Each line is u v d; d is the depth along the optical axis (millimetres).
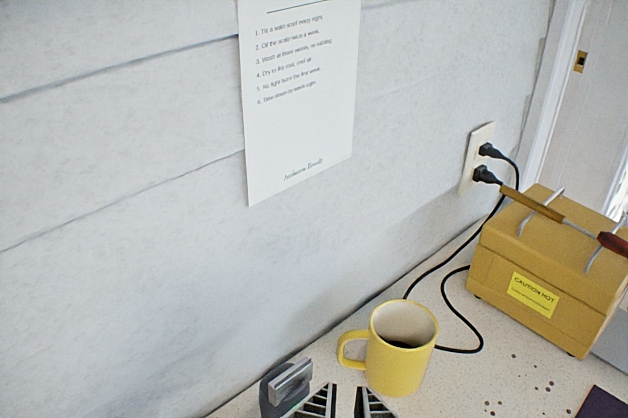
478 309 750
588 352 683
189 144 407
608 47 1568
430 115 656
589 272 617
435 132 679
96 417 476
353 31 476
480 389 634
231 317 547
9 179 315
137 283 432
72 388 432
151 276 440
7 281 347
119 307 427
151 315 468
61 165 338
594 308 611
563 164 1849
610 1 1492
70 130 333
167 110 381
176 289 479
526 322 701
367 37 505
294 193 530
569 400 618
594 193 1810
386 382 605
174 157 401
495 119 816
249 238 508
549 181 1923
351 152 570
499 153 771
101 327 433
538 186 779
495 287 720
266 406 452
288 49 431
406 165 677
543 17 771
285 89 450
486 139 793
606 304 596
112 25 317
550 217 665
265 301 576
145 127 374
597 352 662
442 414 604
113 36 320
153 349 485
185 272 466
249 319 585
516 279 686
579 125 1755
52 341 391
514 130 886
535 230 686
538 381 644
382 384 611
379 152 607
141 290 437
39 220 340
